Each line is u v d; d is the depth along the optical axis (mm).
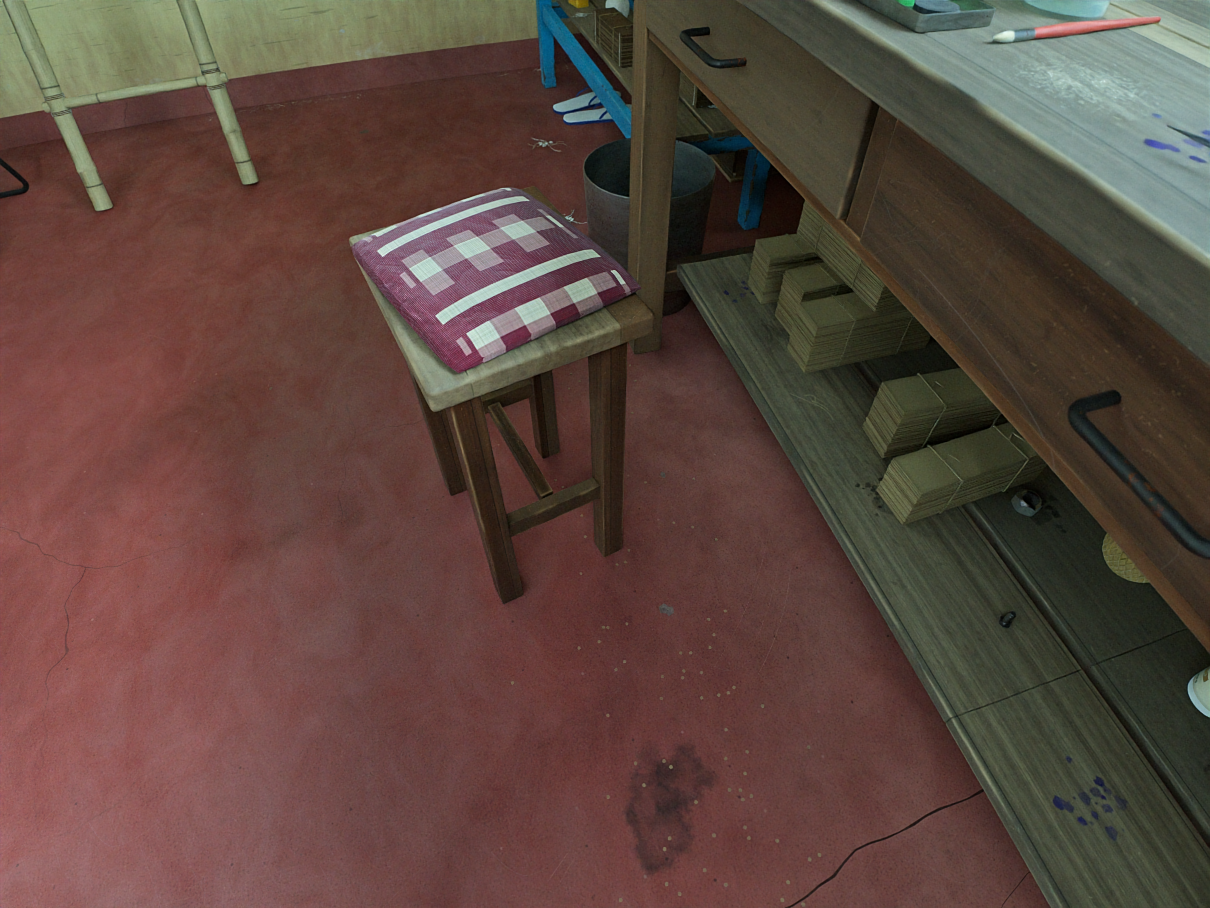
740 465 1220
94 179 1774
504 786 873
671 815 849
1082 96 373
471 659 987
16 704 936
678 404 1320
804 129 604
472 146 2036
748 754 897
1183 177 312
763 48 638
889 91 431
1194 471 327
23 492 1190
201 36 1662
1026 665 756
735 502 1167
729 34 696
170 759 891
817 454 963
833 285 1065
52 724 919
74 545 1115
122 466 1228
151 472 1219
